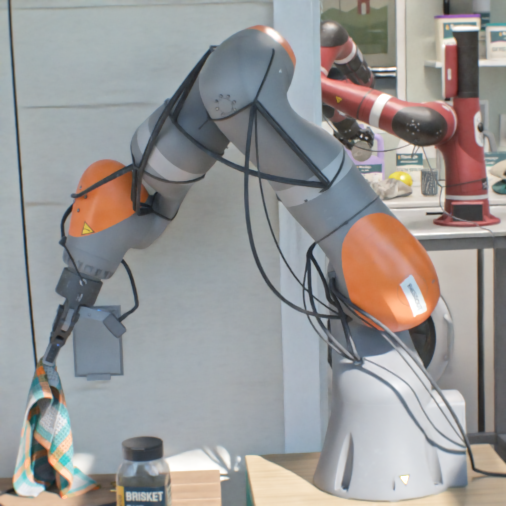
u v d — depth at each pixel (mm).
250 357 2712
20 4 2592
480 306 5026
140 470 2222
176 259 2678
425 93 5584
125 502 2233
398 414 2405
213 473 2686
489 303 4956
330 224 2337
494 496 2405
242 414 2733
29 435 2605
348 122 4938
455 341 4972
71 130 2637
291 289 2677
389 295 2329
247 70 2231
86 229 2505
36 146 2638
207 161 2400
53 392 2569
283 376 2704
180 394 2724
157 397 2723
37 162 2641
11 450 2723
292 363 2699
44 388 2528
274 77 2261
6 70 2612
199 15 2616
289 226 2659
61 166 2643
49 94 2619
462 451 2457
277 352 2713
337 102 4384
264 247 2683
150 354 2704
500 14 5549
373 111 4328
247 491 2656
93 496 2570
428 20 5541
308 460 2636
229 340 2708
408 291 2329
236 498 2759
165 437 2731
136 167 2407
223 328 2705
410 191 5007
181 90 2321
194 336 2704
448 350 4884
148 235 2554
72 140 2639
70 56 2614
